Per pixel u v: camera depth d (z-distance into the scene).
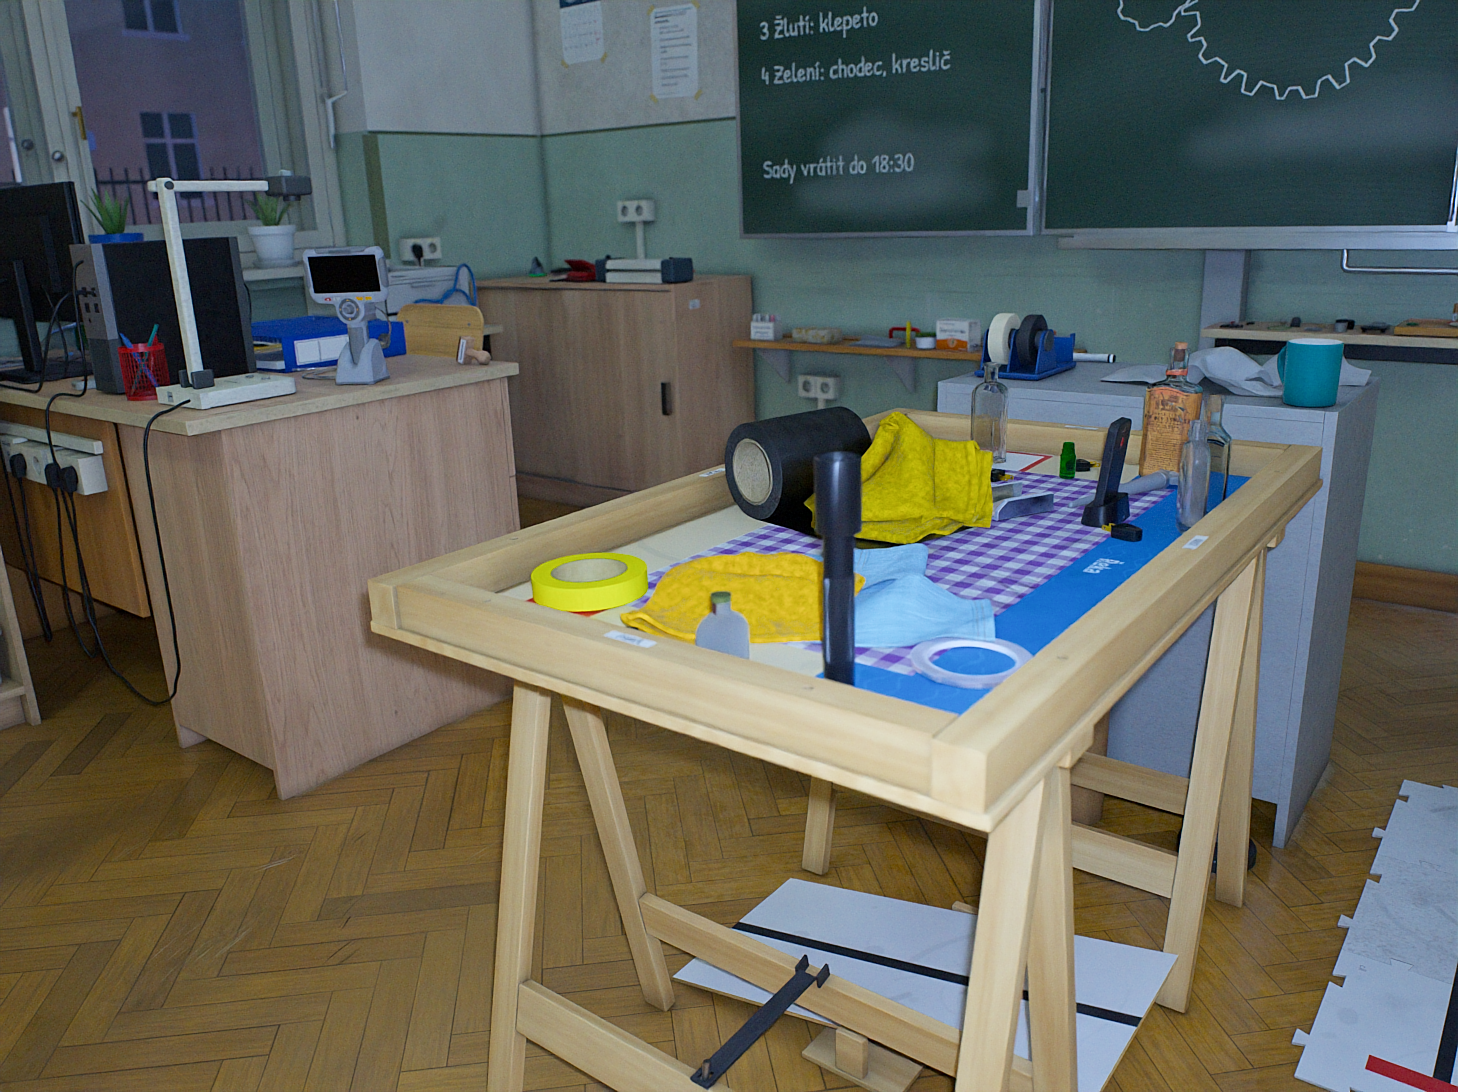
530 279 4.164
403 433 2.245
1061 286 3.284
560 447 4.154
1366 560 2.964
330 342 2.488
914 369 3.647
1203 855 1.475
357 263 2.158
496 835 2.004
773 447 1.386
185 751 2.363
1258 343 2.807
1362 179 2.668
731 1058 1.167
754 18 3.468
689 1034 1.504
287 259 3.621
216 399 2.001
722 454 3.946
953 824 1.695
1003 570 1.217
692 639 1.046
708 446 3.876
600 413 3.961
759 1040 1.489
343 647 2.208
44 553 2.531
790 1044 1.480
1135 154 2.971
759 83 3.516
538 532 1.272
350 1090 1.426
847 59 3.325
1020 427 1.764
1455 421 2.760
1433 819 1.927
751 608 1.080
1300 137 2.726
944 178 3.246
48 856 1.982
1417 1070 1.382
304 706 2.157
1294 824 1.924
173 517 2.135
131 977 1.654
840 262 3.715
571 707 1.339
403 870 1.906
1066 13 2.986
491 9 4.114
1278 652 1.795
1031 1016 1.093
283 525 2.064
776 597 1.096
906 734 0.773
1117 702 1.988
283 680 2.112
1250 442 1.585
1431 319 2.636
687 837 1.976
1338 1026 1.462
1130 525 1.314
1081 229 3.108
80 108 3.214
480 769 2.244
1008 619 1.079
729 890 1.819
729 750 2.285
